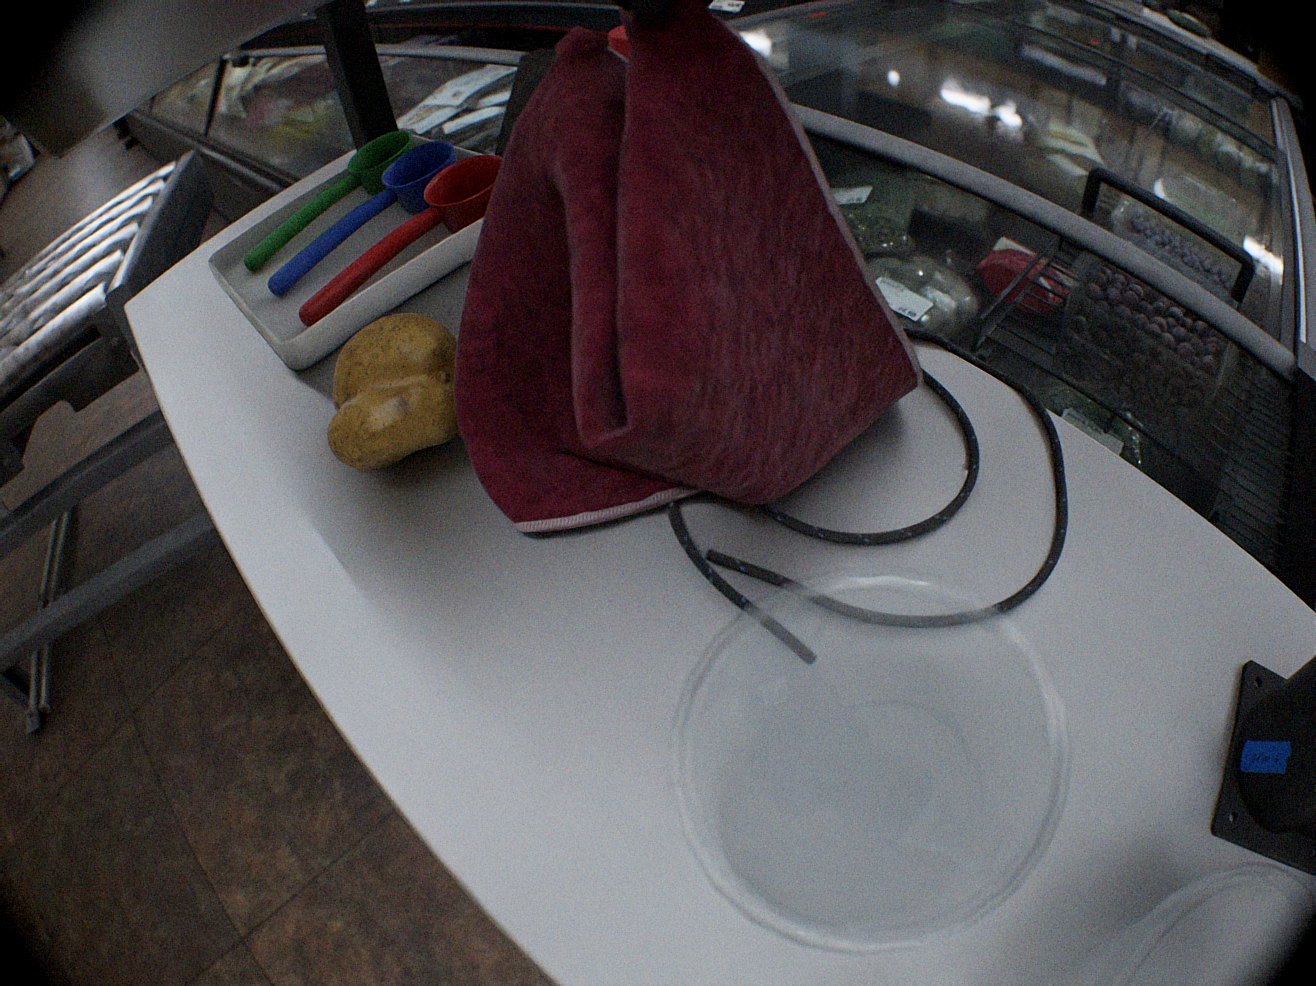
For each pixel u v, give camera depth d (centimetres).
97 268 87.0
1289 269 45.1
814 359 27.3
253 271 51.3
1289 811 17.3
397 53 95.7
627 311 20.6
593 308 21.9
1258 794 19.1
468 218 46.5
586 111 21.7
